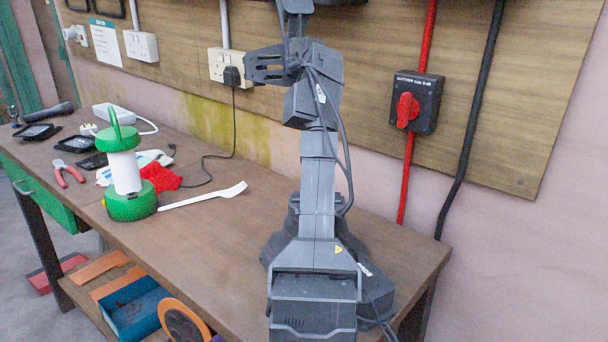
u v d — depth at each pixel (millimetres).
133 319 1460
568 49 583
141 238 822
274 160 1129
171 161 1122
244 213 911
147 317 1366
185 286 700
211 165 1130
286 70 600
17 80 2508
